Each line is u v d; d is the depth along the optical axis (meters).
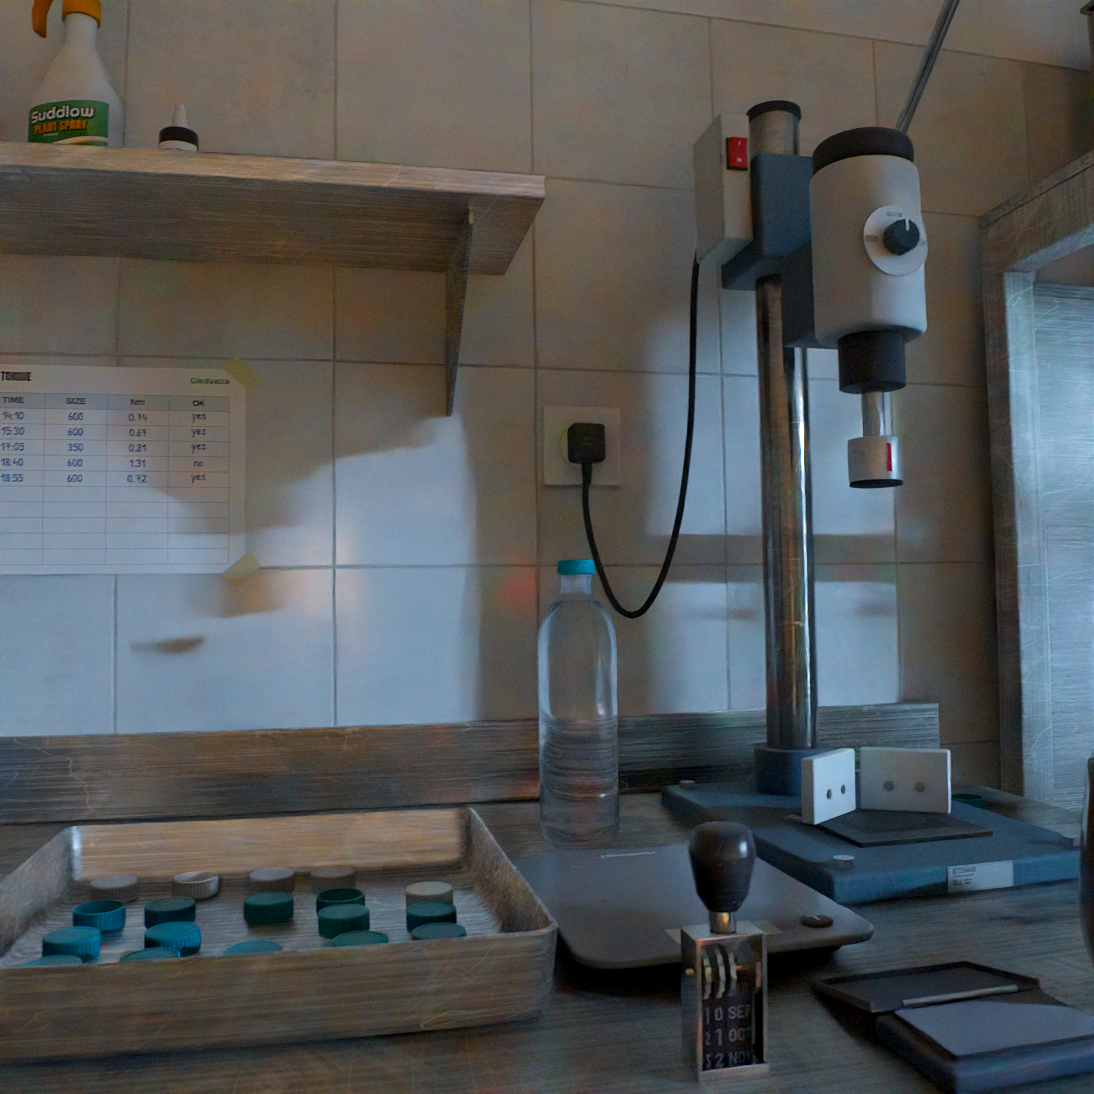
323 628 0.997
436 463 1.030
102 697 0.948
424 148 1.045
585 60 1.089
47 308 0.956
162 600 0.965
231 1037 0.436
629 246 1.088
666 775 1.040
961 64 1.195
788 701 0.917
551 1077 0.413
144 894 0.670
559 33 1.084
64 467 0.949
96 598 0.952
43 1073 0.414
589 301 1.075
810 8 1.156
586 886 0.635
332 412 1.011
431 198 0.845
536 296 1.063
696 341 1.008
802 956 0.551
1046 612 1.097
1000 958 0.537
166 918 0.595
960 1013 0.434
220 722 0.971
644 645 1.068
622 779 1.029
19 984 0.416
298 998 0.442
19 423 0.942
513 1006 0.464
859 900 0.642
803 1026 0.458
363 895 0.627
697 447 1.093
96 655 0.949
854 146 0.770
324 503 1.004
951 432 1.162
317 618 0.996
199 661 0.970
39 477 0.944
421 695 1.014
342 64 1.031
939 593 1.147
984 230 1.140
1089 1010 0.463
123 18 0.985
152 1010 0.429
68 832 0.689
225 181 0.800
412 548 1.020
